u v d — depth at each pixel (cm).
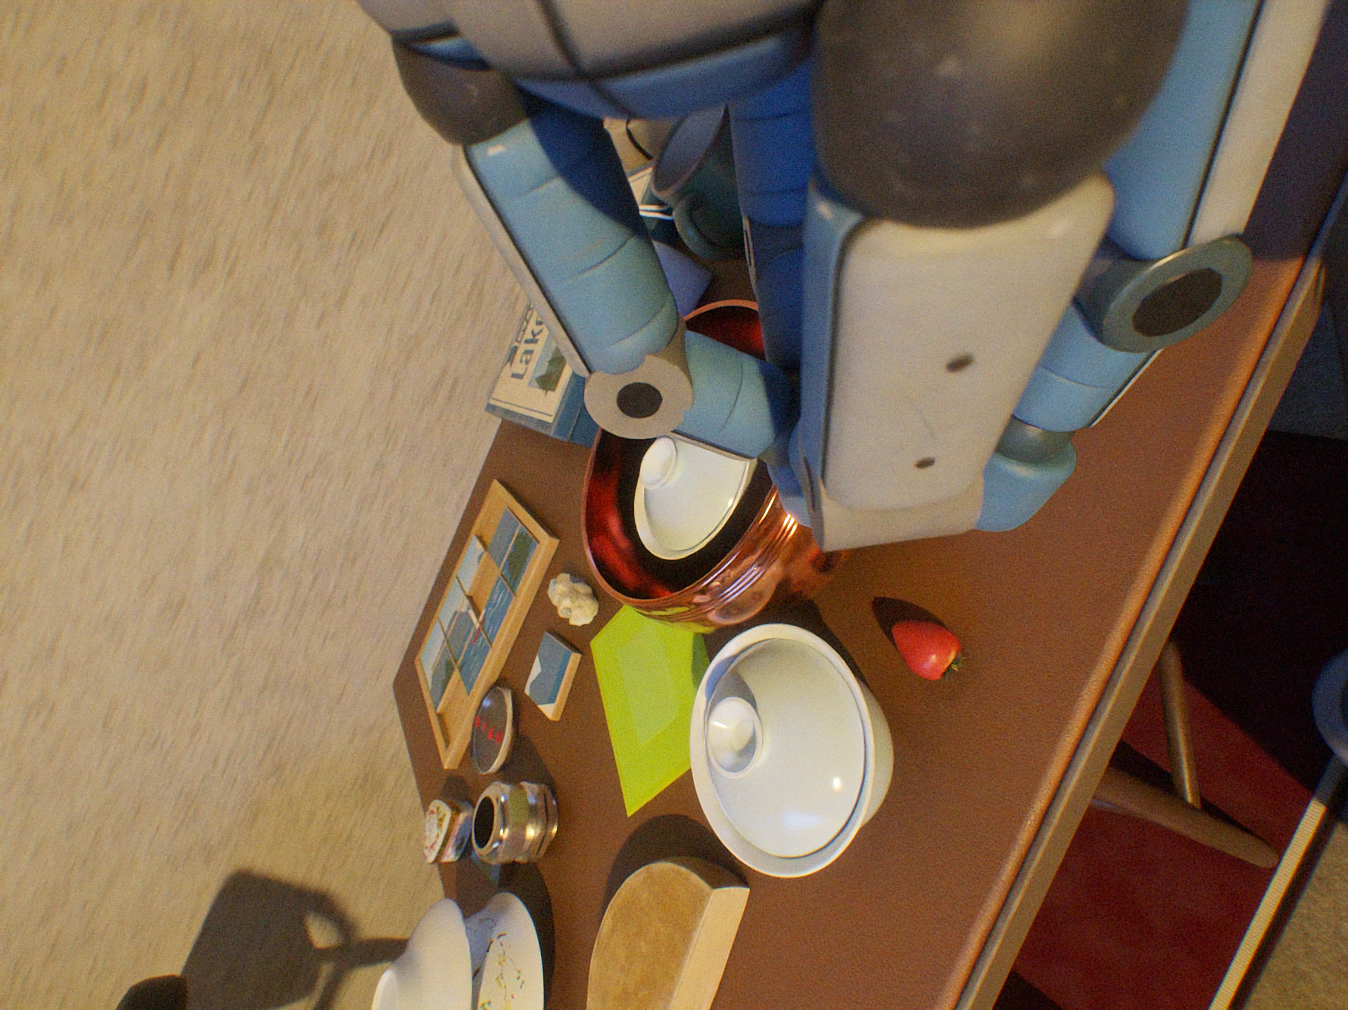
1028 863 21.4
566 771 44.7
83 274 60.2
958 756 24.0
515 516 64.3
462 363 82.0
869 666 28.2
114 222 60.4
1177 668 59.4
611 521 37.1
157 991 62.8
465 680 60.9
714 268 50.4
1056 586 23.1
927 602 26.9
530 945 37.3
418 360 79.0
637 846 36.4
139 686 72.0
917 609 27.2
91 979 77.8
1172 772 57.4
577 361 10.2
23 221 57.1
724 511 29.9
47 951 74.3
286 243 68.3
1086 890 71.6
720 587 24.8
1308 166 21.0
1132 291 9.3
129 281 62.2
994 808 22.4
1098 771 22.2
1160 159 8.0
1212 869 64.2
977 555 25.8
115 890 76.5
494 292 81.8
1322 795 60.0
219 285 66.1
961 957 21.8
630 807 37.9
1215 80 7.1
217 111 62.3
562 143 7.6
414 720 72.6
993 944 21.4
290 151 66.3
